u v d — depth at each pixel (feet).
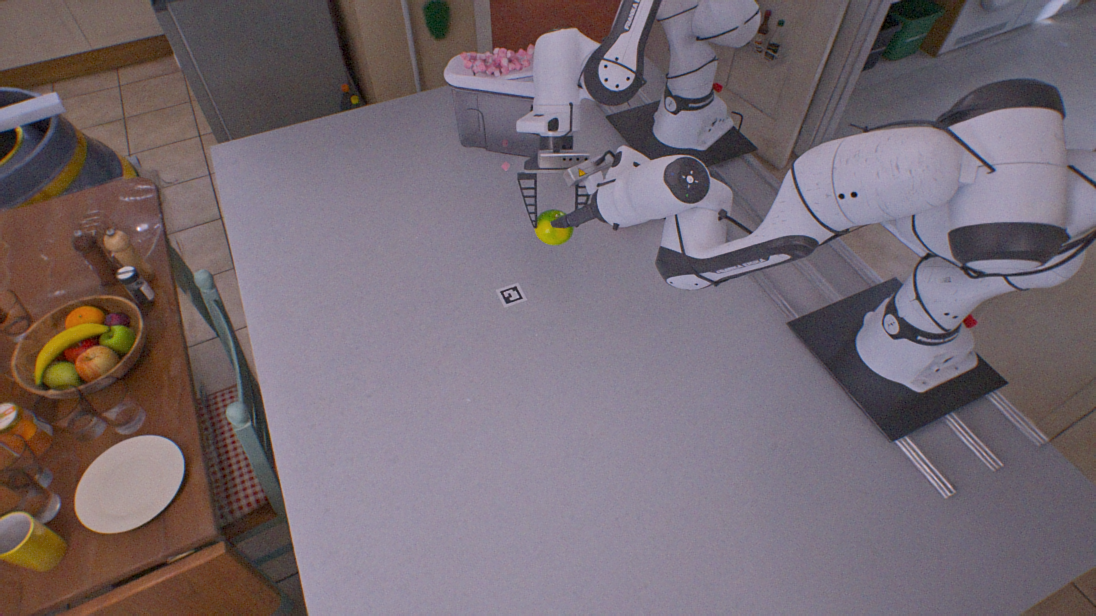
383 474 3.708
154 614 4.200
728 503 3.590
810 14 8.326
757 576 3.345
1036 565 3.372
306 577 3.353
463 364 4.181
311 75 9.563
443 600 3.279
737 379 4.099
